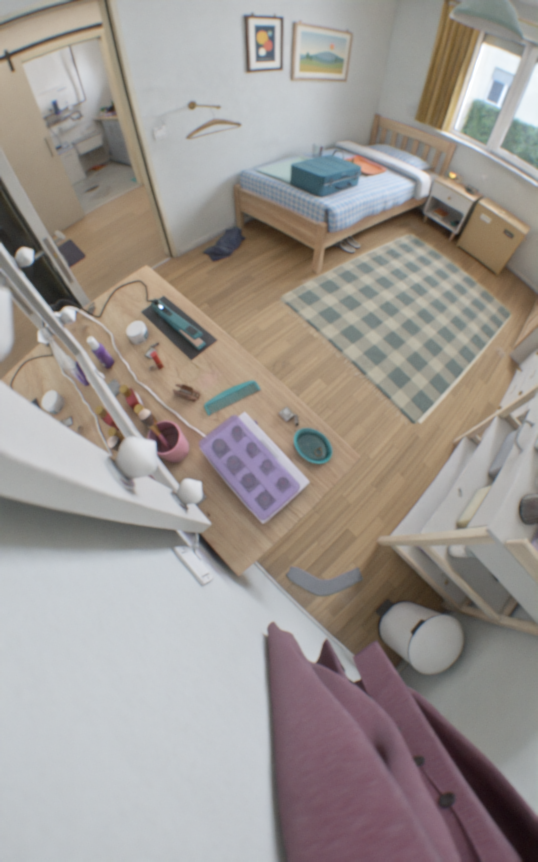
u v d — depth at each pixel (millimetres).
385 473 1534
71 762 60
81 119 2519
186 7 556
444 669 826
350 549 1390
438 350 1840
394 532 1286
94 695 108
